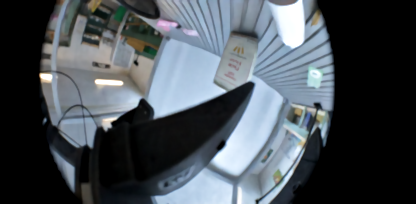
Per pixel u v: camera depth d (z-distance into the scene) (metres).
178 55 0.816
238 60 0.238
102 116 0.492
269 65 0.274
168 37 0.832
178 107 0.796
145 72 4.170
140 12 0.437
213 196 1.038
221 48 0.483
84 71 2.104
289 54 0.122
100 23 2.145
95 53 2.522
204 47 0.646
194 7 0.250
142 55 3.265
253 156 0.459
